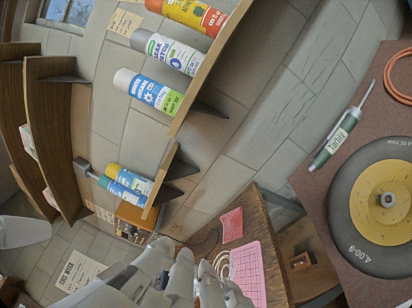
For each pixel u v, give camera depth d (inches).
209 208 28.28
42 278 13.68
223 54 14.22
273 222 31.84
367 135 11.24
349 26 9.47
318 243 22.07
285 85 15.58
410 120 5.46
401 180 5.11
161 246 2.69
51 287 13.84
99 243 38.07
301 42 12.43
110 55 13.79
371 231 6.01
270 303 8.04
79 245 32.15
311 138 19.23
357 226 7.50
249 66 14.78
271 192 24.35
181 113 11.37
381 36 8.13
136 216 21.60
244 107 17.45
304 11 10.12
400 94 6.54
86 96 16.52
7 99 8.25
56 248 24.94
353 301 3.98
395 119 7.47
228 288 2.40
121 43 13.12
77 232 35.25
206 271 2.77
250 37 12.95
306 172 19.68
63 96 14.51
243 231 18.84
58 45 11.47
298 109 17.06
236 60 14.51
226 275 15.89
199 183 24.46
